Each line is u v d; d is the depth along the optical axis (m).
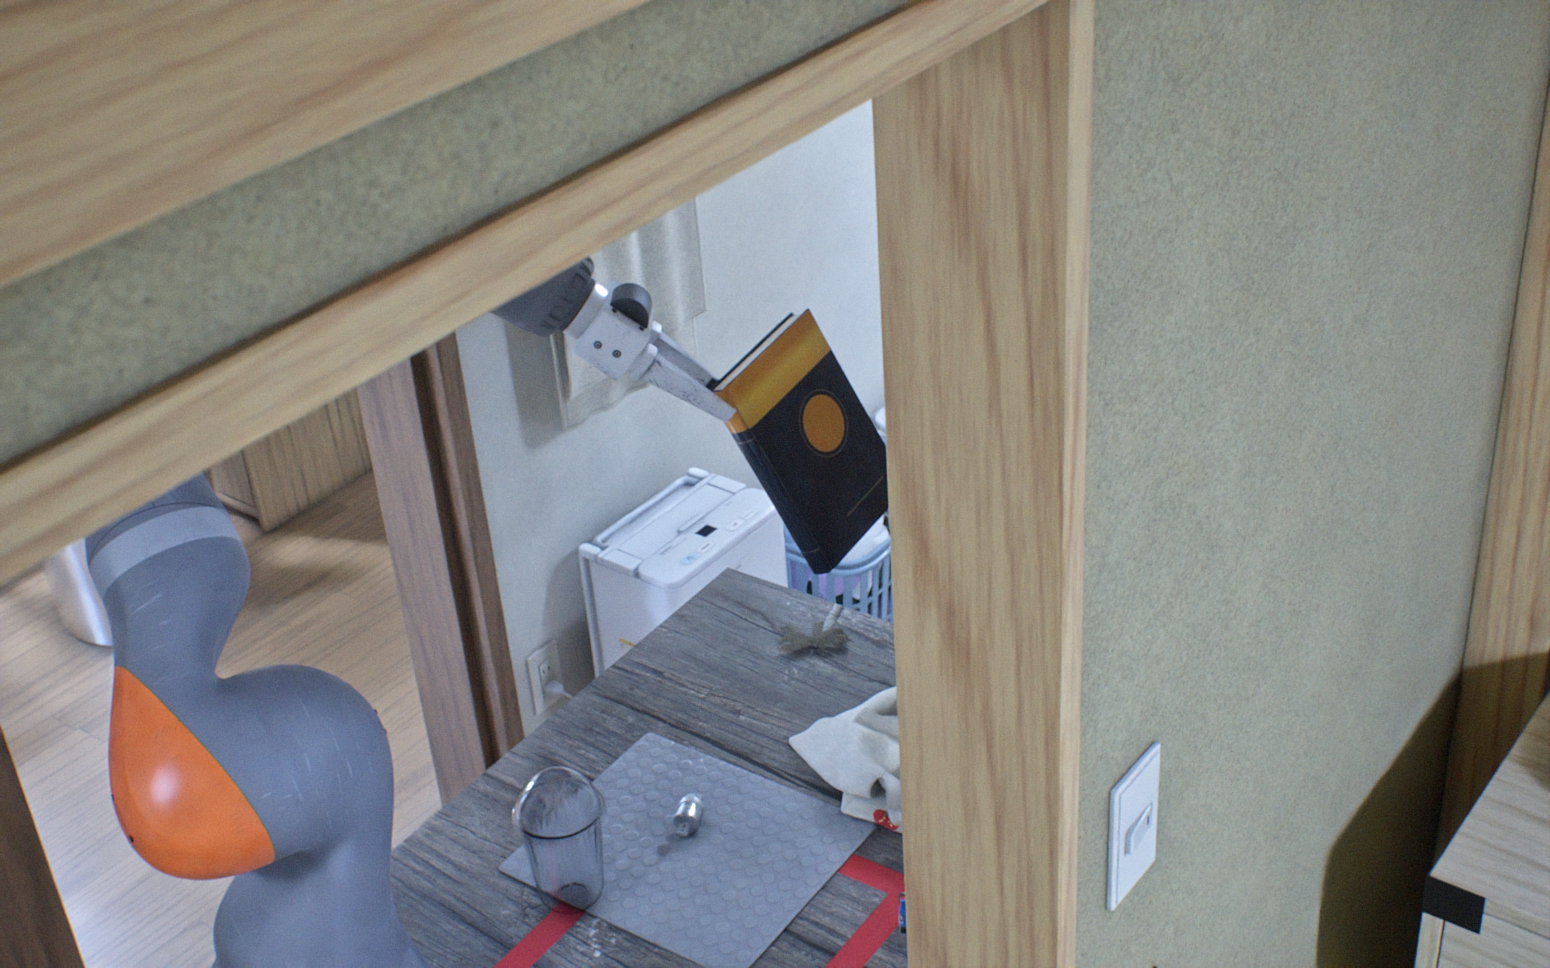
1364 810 2.034
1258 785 1.718
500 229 0.740
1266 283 1.407
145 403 0.632
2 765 2.382
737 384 1.986
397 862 2.177
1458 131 1.665
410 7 0.666
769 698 2.389
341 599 3.957
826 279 3.631
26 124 0.561
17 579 4.099
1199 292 1.314
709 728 2.346
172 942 3.141
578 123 0.772
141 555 1.761
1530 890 1.785
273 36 0.623
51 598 4.029
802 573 3.483
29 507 0.605
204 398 0.648
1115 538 1.314
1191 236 1.278
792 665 2.443
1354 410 1.647
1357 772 1.971
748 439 1.996
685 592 3.077
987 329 1.189
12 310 0.591
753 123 0.849
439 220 0.725
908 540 1.317
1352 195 1.500
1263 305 1.414
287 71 0.631
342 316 0.687
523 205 0.751
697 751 2.306
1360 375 1.634
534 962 2.031
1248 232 1.354
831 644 2.457
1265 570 1.577
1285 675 1.694
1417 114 1.569
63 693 3.741
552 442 3.124
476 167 0.733
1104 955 1.521
